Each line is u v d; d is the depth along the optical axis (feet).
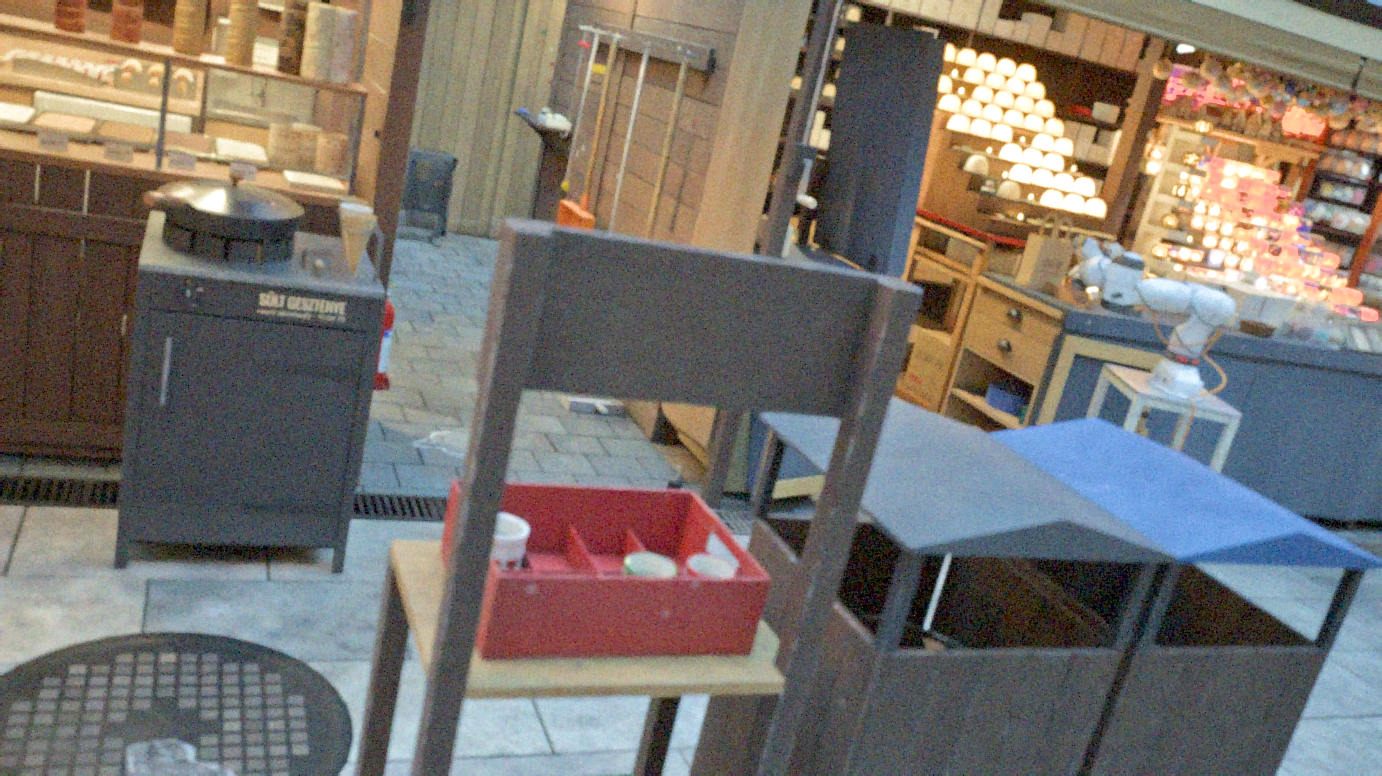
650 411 15.364
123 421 11.084
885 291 4.809
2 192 10.039
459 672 4.622
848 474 4.995
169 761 7.397
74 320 10.612
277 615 9.310
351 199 10.218
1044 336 15.234
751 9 13.420
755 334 4.749
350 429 9.744
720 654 5.356
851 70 14.321
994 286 16.144
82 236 10.348
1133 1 12.394
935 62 12.871
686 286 4.556
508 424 4.321
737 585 5.251
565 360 4.476
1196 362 13.530
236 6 10.386
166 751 7.480
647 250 4.441
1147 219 18.198
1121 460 6.806
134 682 8.080
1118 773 6.268
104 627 8.628
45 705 7.639
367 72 12.453
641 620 5.113
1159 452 6.954
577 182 19.301
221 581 9.611
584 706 9.056
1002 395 16.227
